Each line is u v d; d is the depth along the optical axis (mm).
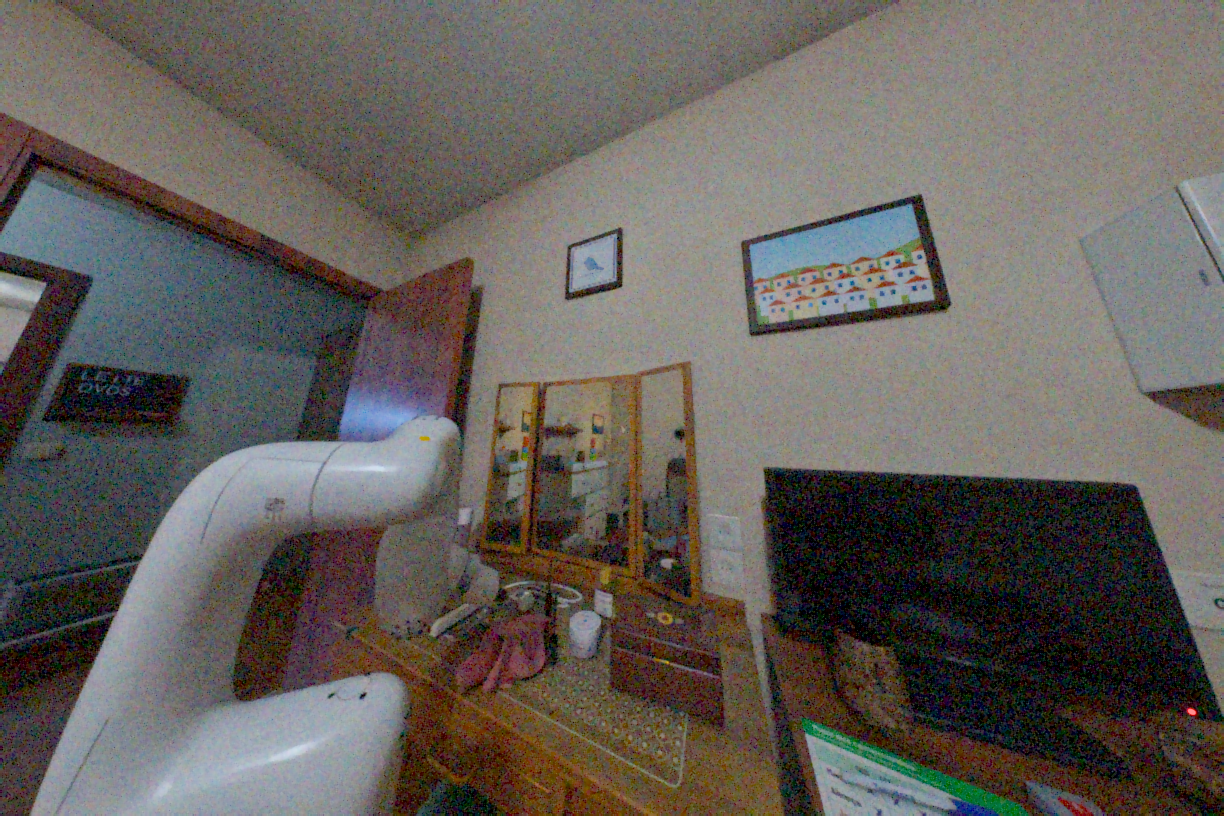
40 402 1372
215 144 1066
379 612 307
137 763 153
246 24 847
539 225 1248
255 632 1539
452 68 937
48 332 1392
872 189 713
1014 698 407
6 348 2808
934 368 595
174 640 170
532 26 839
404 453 244
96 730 147
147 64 943
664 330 882
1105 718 391
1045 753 337
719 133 943
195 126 1026
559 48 885
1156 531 444
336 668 588
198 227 1040
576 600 712
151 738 159
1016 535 419
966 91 670
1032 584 404
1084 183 556
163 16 834
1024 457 518
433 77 962
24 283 2359
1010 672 395
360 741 187
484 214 1457
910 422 594
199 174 1028
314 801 168
